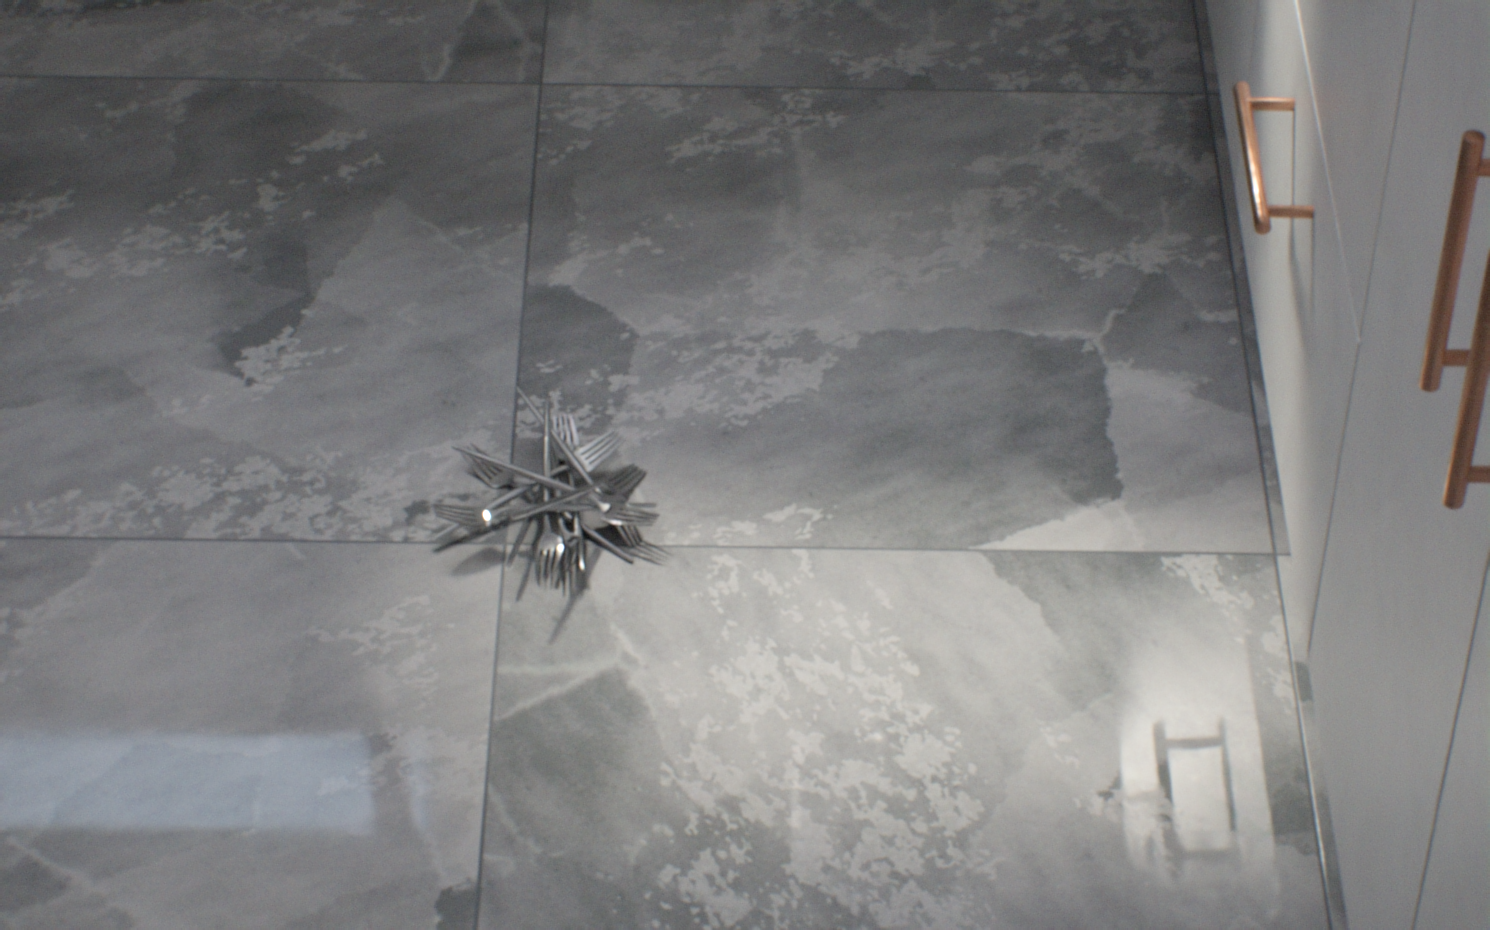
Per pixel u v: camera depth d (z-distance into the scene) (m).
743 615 2.798
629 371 3.007
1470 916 2.045
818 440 2.948
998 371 3.015
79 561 2.829
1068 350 3.036
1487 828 2.003
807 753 2.692
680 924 2.568
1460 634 2.083
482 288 3.083
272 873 2.596
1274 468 2.932
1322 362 2.577
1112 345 3.042
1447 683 2.119
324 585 2.814
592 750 2.690
